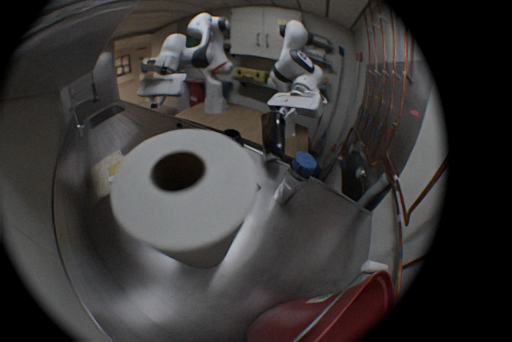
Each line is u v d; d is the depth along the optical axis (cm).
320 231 24.6
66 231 9.6
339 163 87.7
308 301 6.9
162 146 11.4
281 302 12.7
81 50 8.0
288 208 31.1
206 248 6.3
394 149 13.1
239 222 6.7
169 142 11.8
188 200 7.6
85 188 31.5
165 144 11.6
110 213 27.3
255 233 26.8
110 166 38.8
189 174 12.8
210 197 7.8
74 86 58.0
